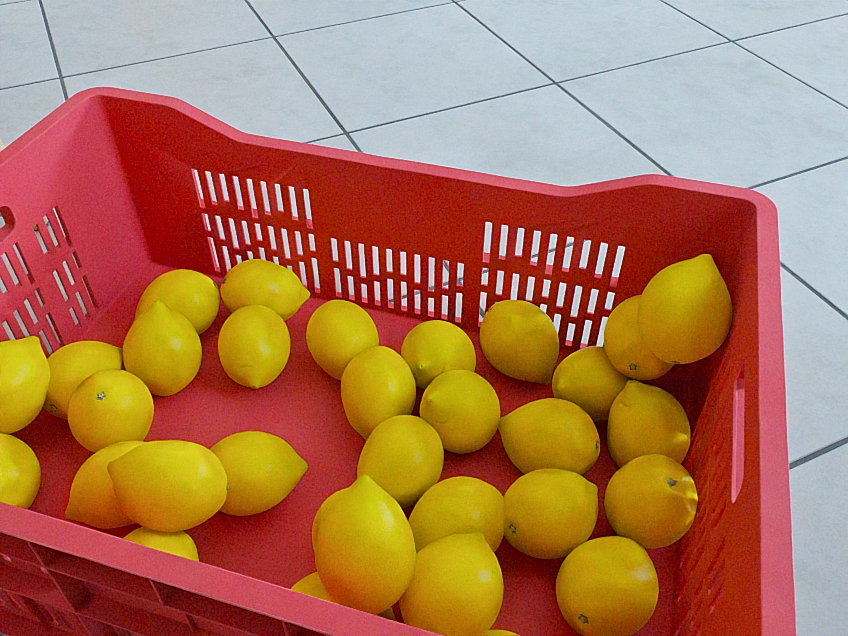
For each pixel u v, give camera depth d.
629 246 0.636
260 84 1.154
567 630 0.542
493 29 1.290
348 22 1.315
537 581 0.568
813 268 0.844
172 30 1.292
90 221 0.731
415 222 0.686
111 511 0.563
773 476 0.400
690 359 0.567
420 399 0.694
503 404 0.689
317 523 0.533
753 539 0.386
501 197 0.642
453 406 0.601
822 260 0.854
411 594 0.480
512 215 0.650
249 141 0.686
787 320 0.786
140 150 0.728
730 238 0.603
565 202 0.626
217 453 0.582
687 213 0.600
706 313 0.552
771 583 0.358
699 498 0.548
